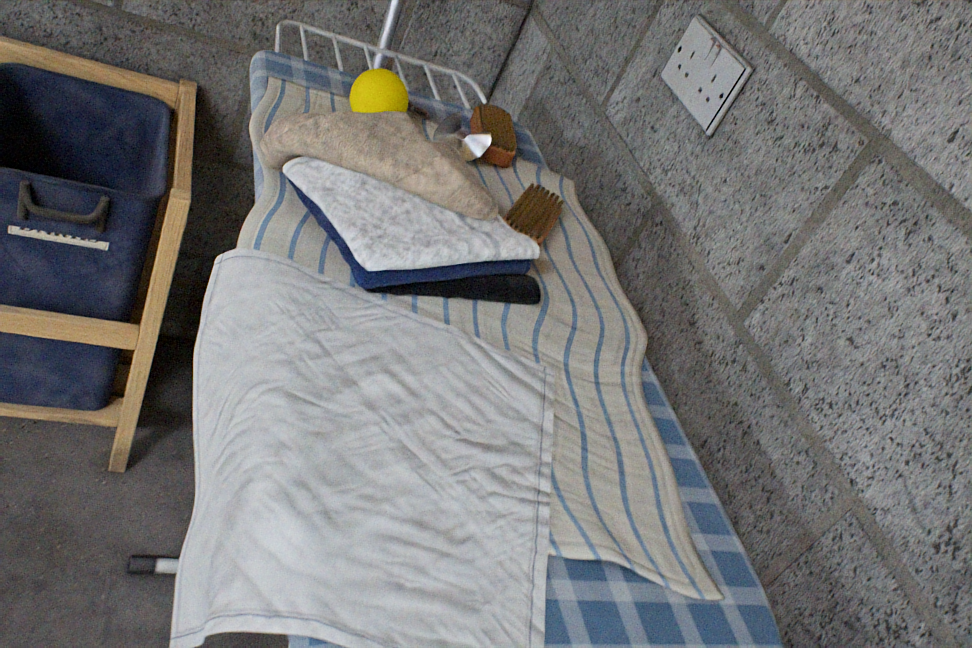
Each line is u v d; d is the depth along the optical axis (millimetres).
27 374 1363
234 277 677
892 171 736
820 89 829
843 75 803
